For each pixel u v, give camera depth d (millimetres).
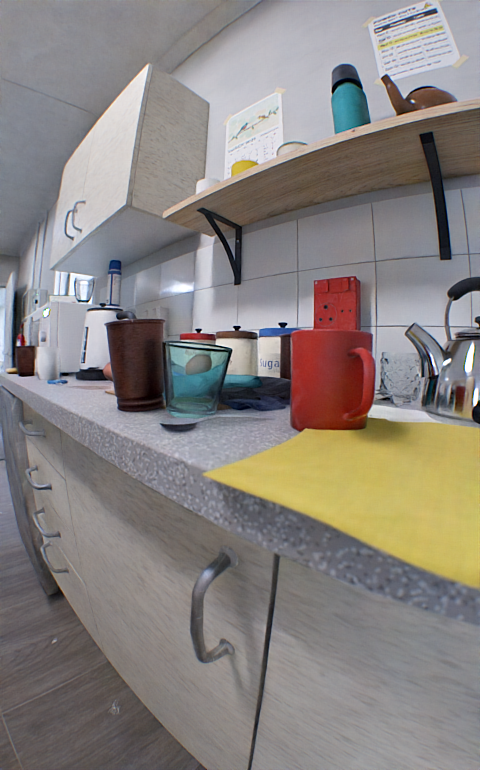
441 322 512
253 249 810
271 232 764
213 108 885
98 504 418
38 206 2441
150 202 786
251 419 332
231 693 248
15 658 601
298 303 730
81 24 732
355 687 152
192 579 269
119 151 770
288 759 195
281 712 200
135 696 575
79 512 496
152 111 724
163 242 1045
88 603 580
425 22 376
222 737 274
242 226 838
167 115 768
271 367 615
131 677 479
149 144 744
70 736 416
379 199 567
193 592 203
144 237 986
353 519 115
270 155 744
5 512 1459
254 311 823
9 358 3021
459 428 273
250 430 281
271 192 619
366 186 547
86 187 955
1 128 1280
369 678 146
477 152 352
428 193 489
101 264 1266
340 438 238
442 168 426
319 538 131
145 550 329
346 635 160
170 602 306
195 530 258
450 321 499
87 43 846
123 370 340
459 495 127
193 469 190
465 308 477
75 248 1034
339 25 520
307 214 694
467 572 75
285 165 507
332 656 166
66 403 397
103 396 484
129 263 1282
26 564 1067
